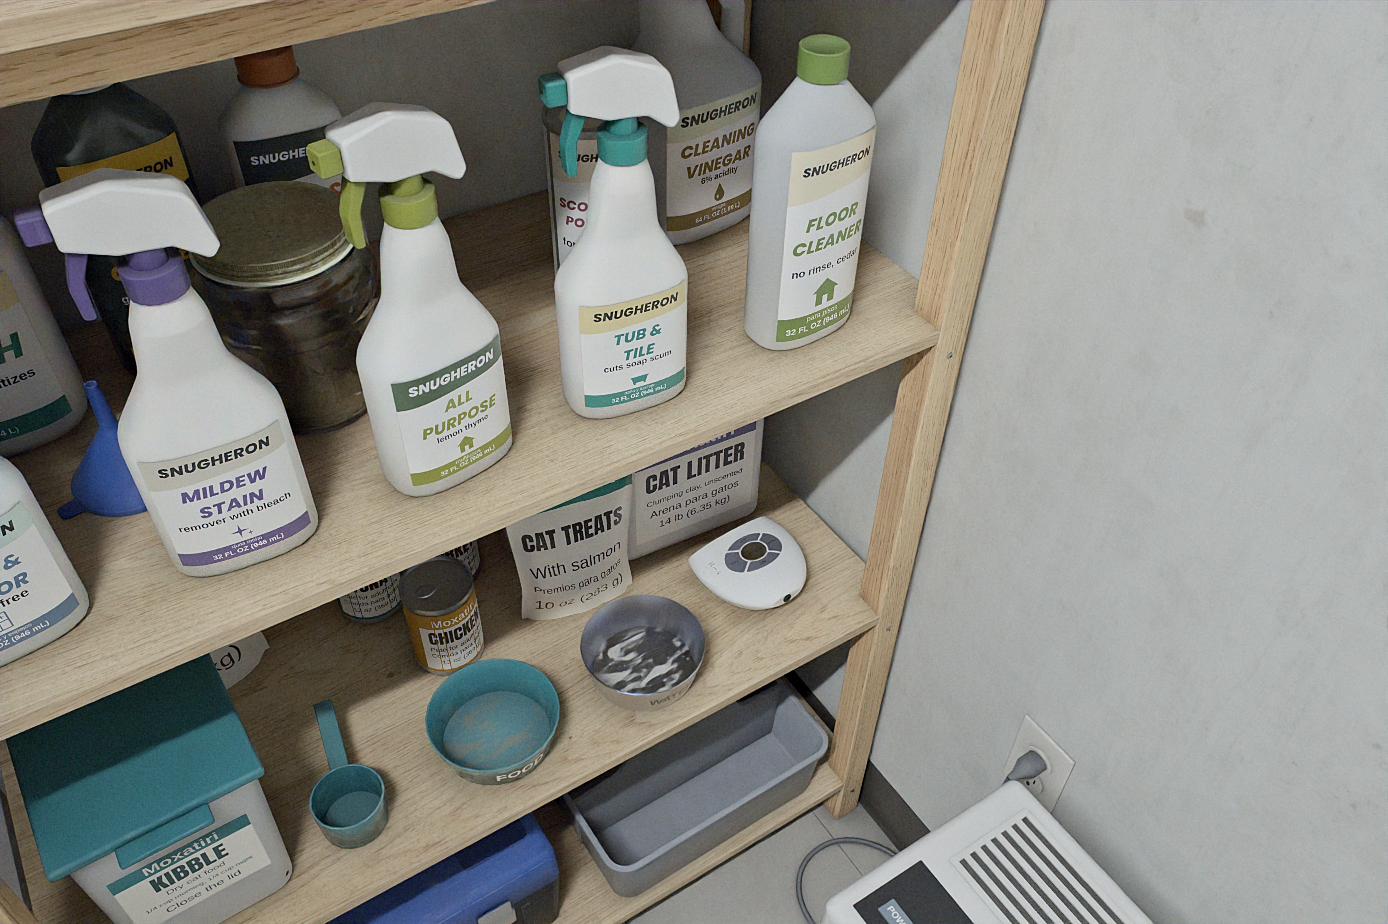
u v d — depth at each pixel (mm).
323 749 1128
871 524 1308
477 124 1067
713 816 1362
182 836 850
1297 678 859
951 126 882
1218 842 1003
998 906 994
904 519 1158
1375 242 684
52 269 931
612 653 1216
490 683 1169
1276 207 731
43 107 856
